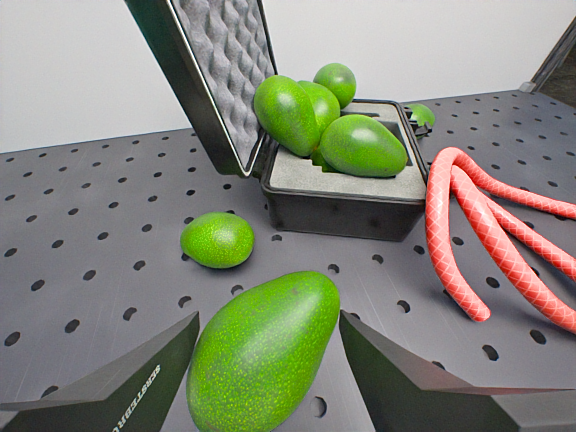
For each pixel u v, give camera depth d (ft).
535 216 0.940
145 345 0.268
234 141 0.659
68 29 0.986
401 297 0.731
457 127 1.402
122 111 1.274
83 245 0.873
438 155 0.713
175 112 1.343
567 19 1.440
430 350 0.634
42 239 0.893
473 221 0.612
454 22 1.314
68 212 0.985
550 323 0.673
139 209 0.990
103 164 1.201
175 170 1.160
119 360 0.238
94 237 0.896
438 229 0.618
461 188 0.647
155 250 0.855
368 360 0.288
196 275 0.788
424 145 1.279
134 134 1.381
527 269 0.572
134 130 1.364
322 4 1.124
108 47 1.062
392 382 0.243
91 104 1.215
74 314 0.707
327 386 0.585
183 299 0.751
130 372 0.221
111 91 1.193
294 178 0.776
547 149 1.247
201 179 1.112
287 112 0.721
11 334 0.672
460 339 0.650
